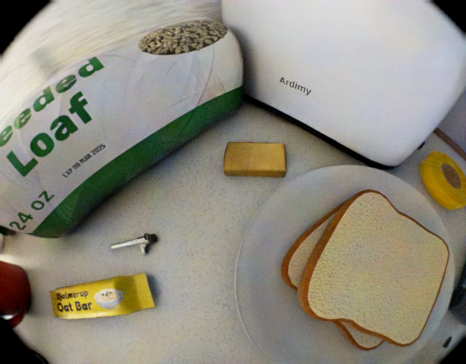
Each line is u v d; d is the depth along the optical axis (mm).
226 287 122
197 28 113
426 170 151
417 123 100
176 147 182
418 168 167
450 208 133
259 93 197
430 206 123
